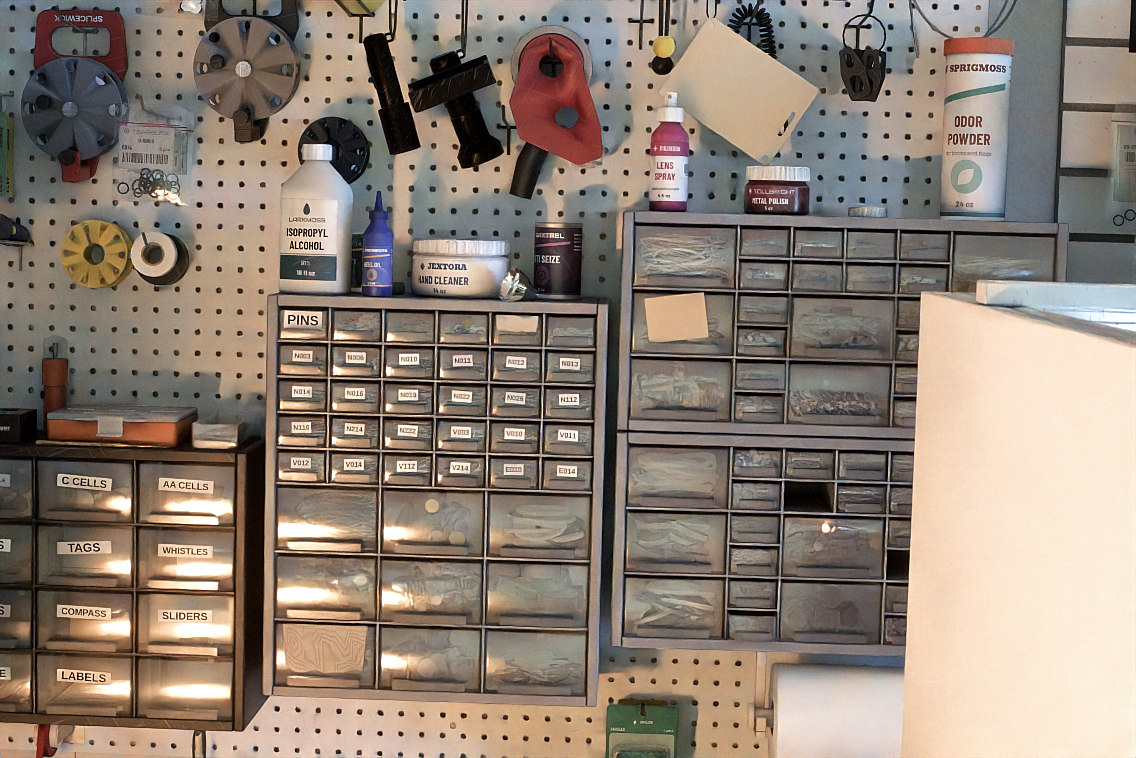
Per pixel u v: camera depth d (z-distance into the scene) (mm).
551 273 2178
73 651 2182
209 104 2231
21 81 2289
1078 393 947
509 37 2266
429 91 2150
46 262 2306
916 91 2255
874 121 2260
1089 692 903
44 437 2247
